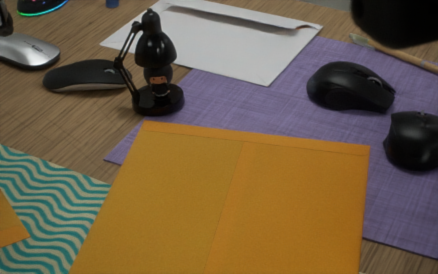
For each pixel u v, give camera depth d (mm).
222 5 1110
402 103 902
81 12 1113
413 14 106
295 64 978
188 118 878
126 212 737
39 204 756
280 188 763
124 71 879
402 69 968
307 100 908
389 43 109
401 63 980
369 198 759
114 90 933
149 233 712
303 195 755
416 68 970
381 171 795
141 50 852
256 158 806
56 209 750
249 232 711
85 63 946
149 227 718
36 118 884
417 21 107
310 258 683
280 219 726
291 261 680
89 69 933
